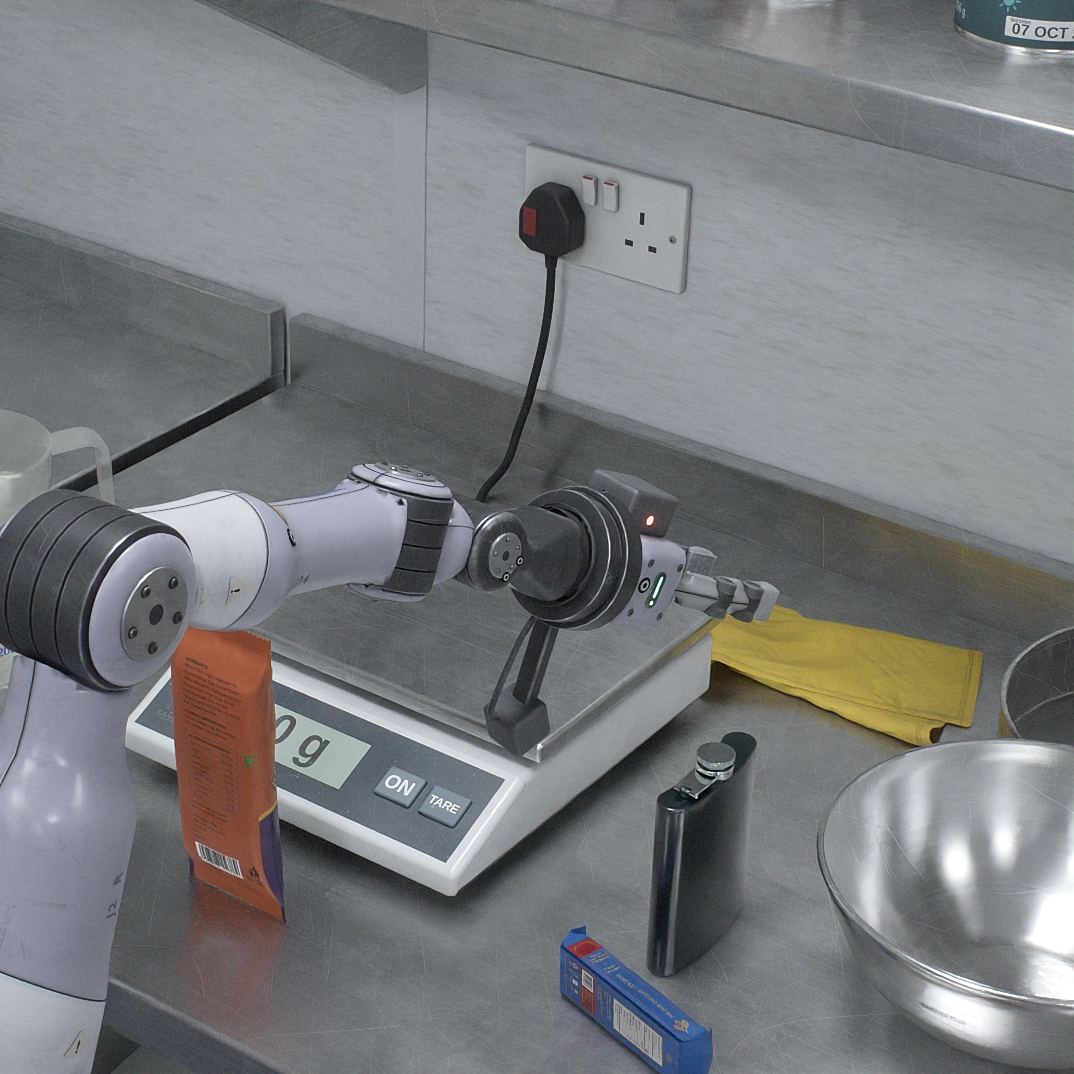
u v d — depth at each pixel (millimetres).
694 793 1397
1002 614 1800
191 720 1431
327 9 1821
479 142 1945
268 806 1439
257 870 1458
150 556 908
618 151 1871
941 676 1744
